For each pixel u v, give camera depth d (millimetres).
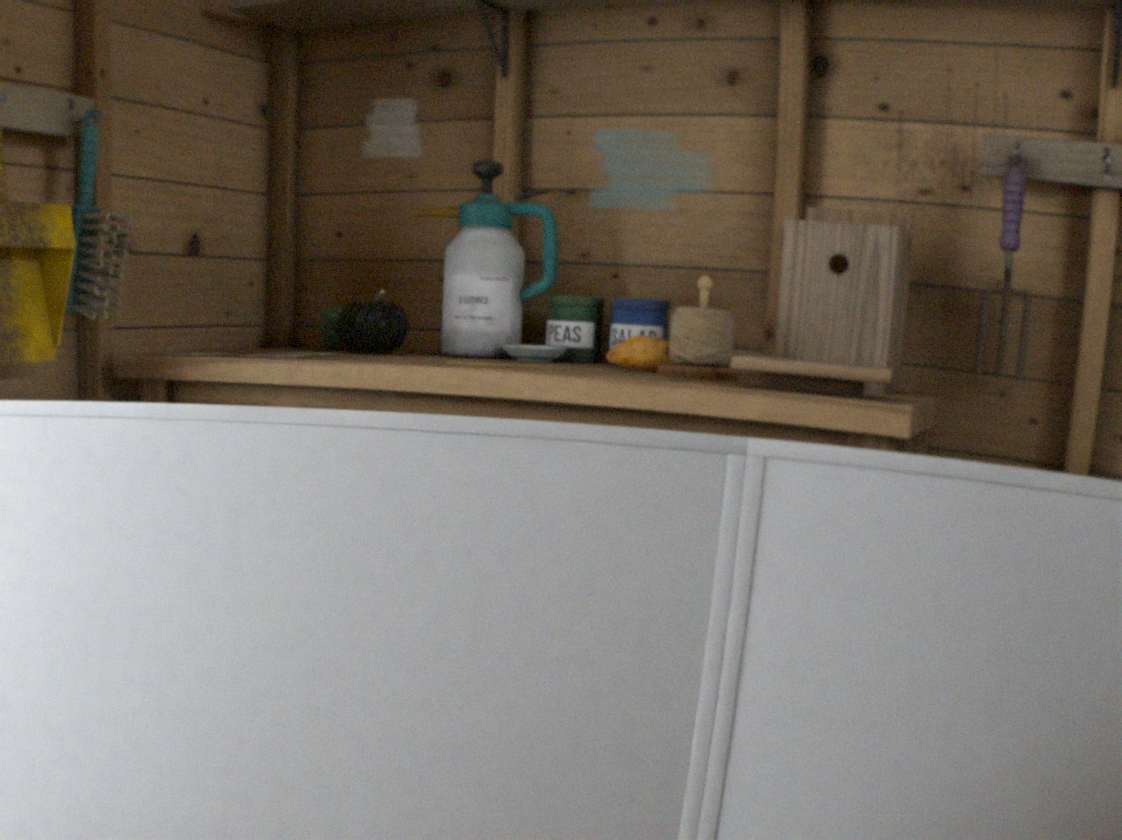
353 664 1137
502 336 1856
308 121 2117
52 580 1248
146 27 1820
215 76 1982
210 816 1207
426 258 2077
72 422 1222
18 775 1285
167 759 1218
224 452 1164
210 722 1197
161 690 1213
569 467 1044
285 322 2237
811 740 989
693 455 1003
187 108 1945
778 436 1367
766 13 1625
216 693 1191
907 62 1535
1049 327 1544
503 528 1072
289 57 2061
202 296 2093
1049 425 1587
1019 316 1565
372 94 2032
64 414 1223
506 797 1095
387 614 1120
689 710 1026
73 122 1661
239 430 1156
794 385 1358
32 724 1273
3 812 1297
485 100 1924
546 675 1070
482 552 1081
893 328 1488
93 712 1244
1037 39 1418
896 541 946
